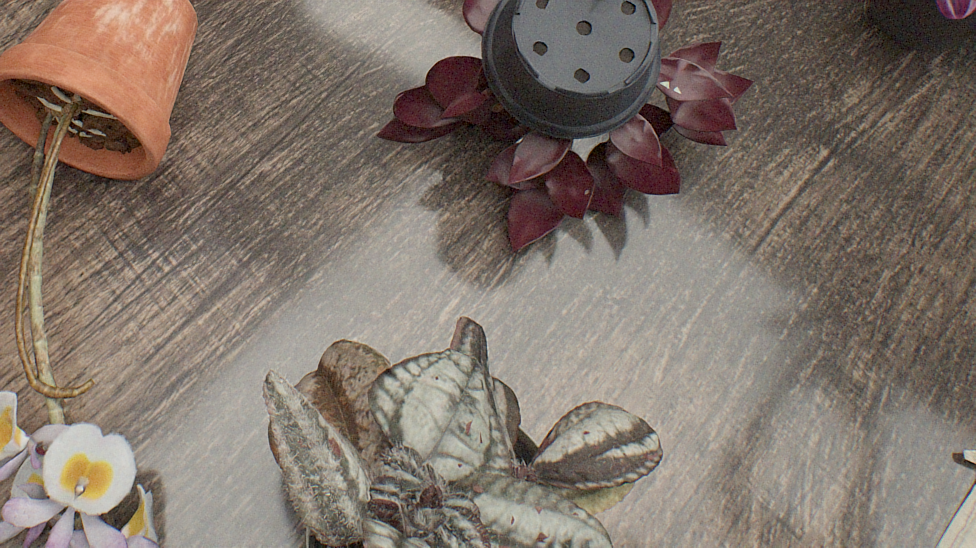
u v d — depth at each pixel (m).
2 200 0.547
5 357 0.491
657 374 0.496
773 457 0.472
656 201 0.560
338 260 0.530
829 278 0.533
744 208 0.559
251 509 0.450
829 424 0.483
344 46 0.626
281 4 0.647
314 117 0.590
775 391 0.493
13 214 0.542
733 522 0.453
